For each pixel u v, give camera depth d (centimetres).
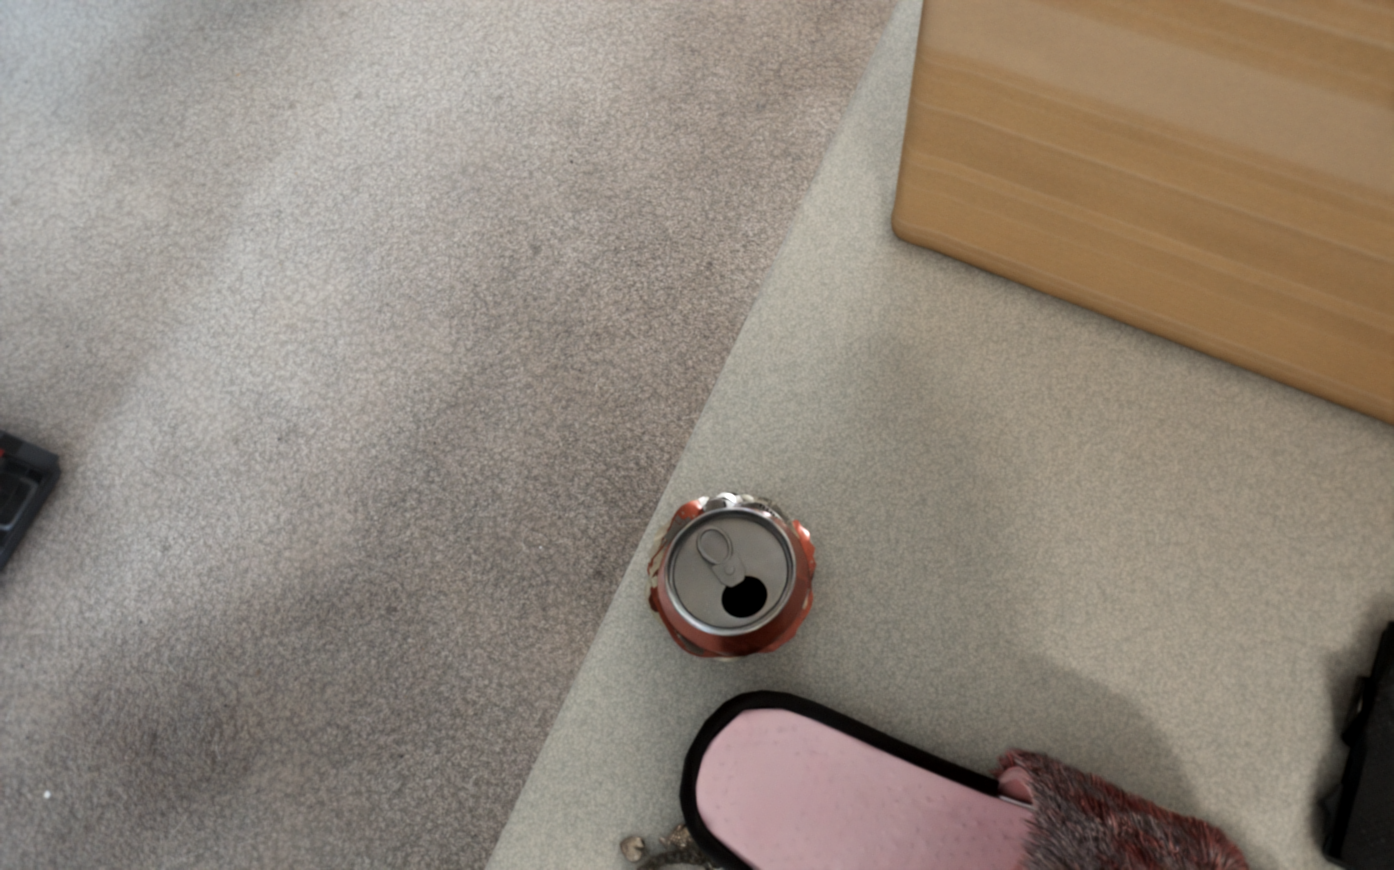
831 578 44.2
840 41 167.4
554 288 156.9
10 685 144.0
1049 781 35.2
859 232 50.1
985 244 46.5
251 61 180.5
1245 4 29.2
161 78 181.5
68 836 135.6
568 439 147.7
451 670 137.6
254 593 144.8
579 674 44.1
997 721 41.4
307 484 149.9
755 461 46.5
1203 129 34.1
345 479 149.5
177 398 157.6
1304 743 39.8
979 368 46.9
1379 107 30.1
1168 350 46.2
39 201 174.6
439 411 151.7
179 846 133.4
